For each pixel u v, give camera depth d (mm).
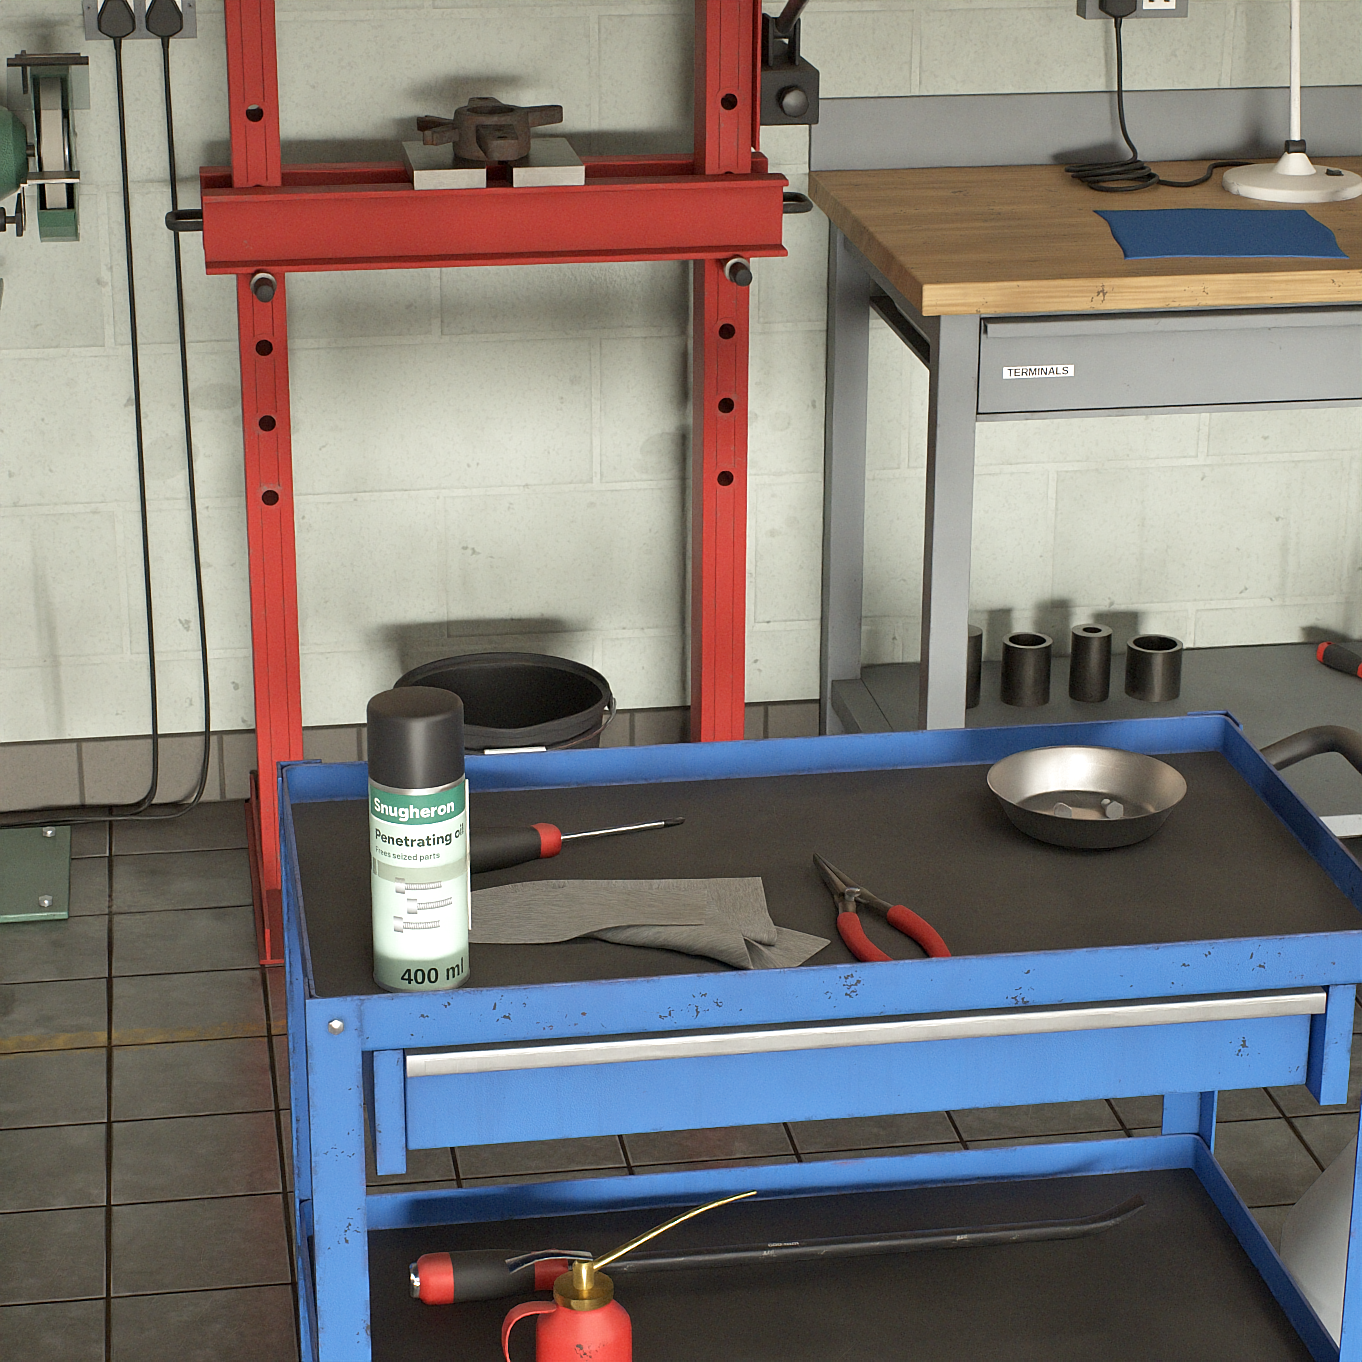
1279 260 4027
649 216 4168
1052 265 3995
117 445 4523
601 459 4644
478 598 4685
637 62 4457
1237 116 4605
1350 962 2240
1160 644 4714
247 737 4693
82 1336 3361
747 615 4763
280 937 4268
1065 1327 2522
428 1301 2538
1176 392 4032
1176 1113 2750
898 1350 2490
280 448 4206
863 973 2182
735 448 4306
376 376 4549
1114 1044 2262
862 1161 2712
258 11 4012
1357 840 4607
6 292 4426
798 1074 2230
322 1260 2187
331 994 2201
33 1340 3353
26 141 4155
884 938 2290
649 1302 2553
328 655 4678
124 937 4280
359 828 2472
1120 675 4773
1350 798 4331
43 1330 3371
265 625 4284
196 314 4478
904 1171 2721
